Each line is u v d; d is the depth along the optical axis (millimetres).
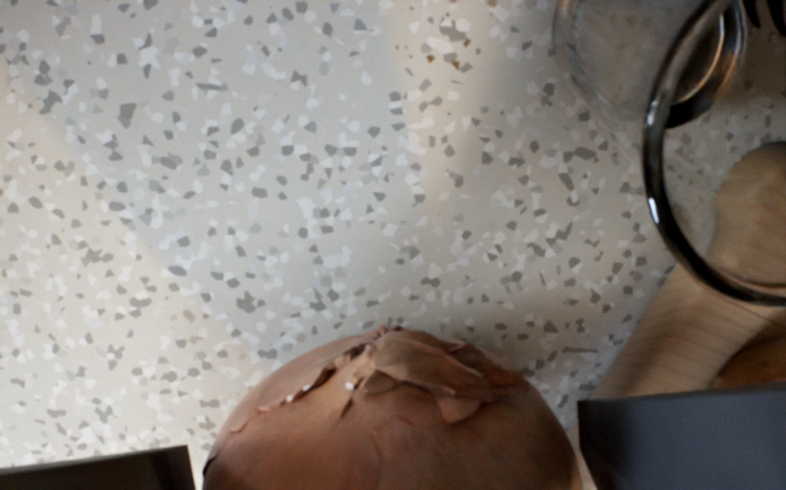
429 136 179
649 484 128
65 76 168
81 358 193
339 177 181
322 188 182
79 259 184
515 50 174
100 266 185
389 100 176
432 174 182
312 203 183
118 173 177
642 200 188
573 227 189
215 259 186
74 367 193
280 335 194
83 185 177
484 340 198
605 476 146
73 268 184
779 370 175
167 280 187
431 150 180
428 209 185
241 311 191
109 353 193
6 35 164
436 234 188
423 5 169
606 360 203
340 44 171
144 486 135
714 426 106
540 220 188
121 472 127
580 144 182
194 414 200
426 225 187
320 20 169
